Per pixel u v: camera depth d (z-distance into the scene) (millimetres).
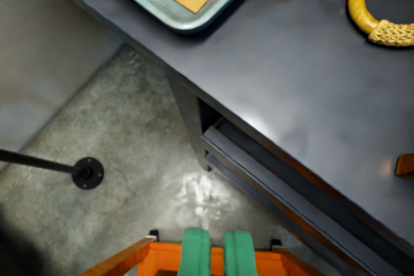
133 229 1199
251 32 251
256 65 244
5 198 1319
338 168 217
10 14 859
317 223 393
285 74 238
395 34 218
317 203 447
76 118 1348
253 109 236
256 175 419
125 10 276
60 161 1315
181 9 261
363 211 210
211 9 231
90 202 1252
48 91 1212
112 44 1321
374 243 424
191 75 251
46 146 1342
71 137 1331
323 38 240
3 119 1127
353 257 378
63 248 1228
